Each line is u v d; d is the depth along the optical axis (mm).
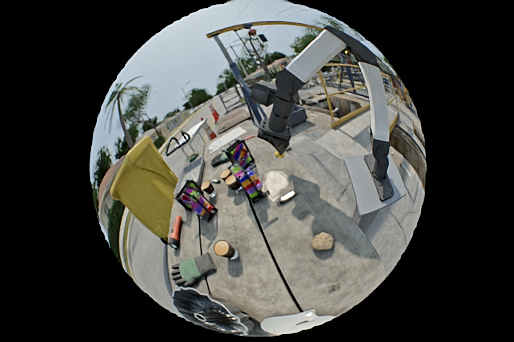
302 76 233
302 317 89
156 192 1088
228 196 549
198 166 901
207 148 1121
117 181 691
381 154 221
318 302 127
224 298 209
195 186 629
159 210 1199
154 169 1165
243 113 4705
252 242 353
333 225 291
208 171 788
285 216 381
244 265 299
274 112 354
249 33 1460
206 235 428
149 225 1199
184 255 373
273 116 364
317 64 195
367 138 1407
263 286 230
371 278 80
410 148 925
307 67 213
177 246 400
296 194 422
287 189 457
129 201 946
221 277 279
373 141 226
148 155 1130
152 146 1276
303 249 280
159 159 1374
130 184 905
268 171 569
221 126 4532
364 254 173
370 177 309
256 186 454
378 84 121
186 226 498
